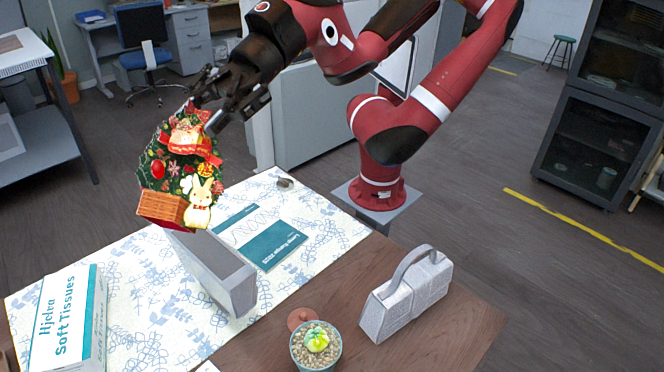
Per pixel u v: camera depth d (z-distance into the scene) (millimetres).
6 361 560
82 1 3268
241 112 481
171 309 700
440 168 2510
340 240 873
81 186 2250
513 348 1415
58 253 1770
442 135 2915
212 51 3973
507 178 2430
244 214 930
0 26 2270
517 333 1471
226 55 4481
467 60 757
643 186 2006
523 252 1862
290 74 1986
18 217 1983
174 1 3776
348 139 2680
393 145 832
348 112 978
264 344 654
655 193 1973
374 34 668
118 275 764
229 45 4529
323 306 724
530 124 3154
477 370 1342
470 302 737
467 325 692
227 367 615
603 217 2106
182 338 653
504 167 2544
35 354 530
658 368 1280
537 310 1564
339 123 2511
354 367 622
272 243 847
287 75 1974
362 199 1189
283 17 507
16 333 628
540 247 1893
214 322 684
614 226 2038
